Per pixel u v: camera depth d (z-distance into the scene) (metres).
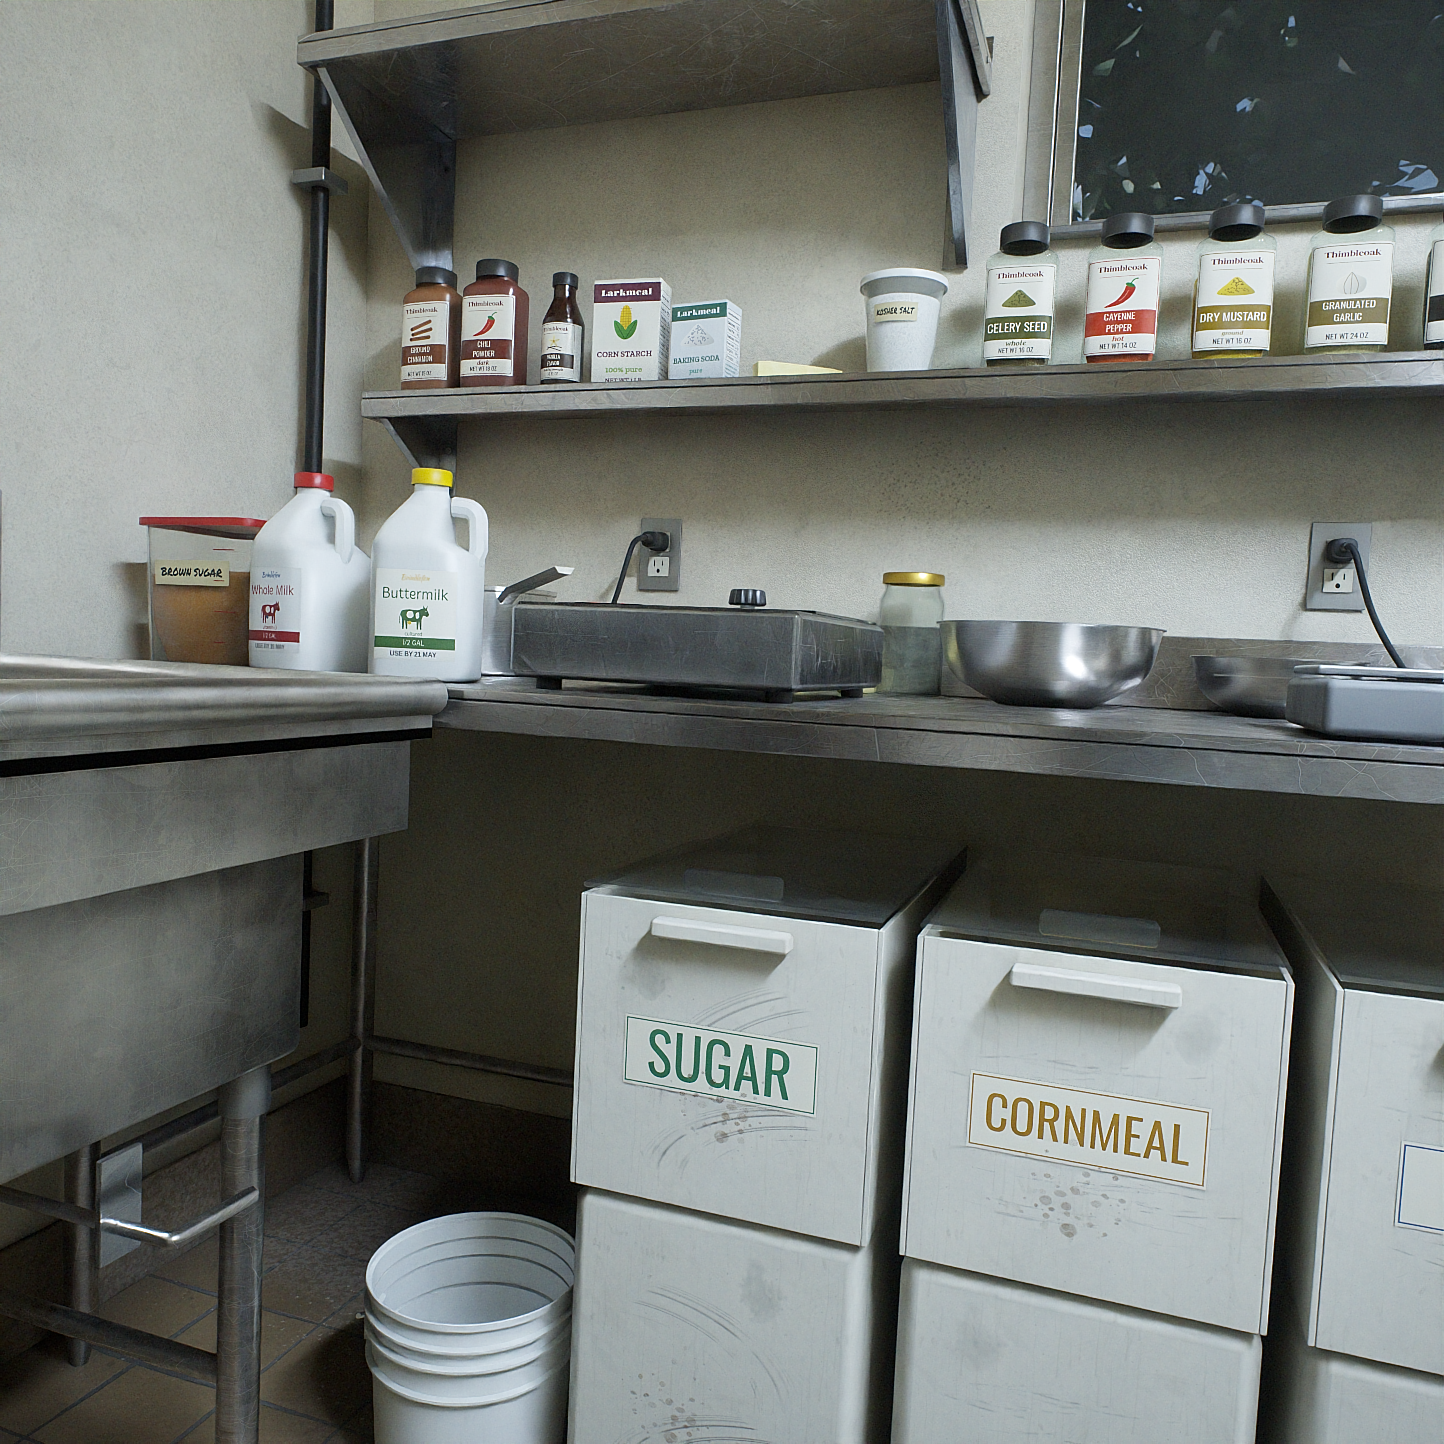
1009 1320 1.026
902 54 1.588
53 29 1.410
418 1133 2.028
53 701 0.722
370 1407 1.409
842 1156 1.072
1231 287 1.417
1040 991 1.004
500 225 1.906
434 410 1.745
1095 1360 1.002
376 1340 1.241
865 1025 1.059
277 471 1.824
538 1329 1.235
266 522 1.361
